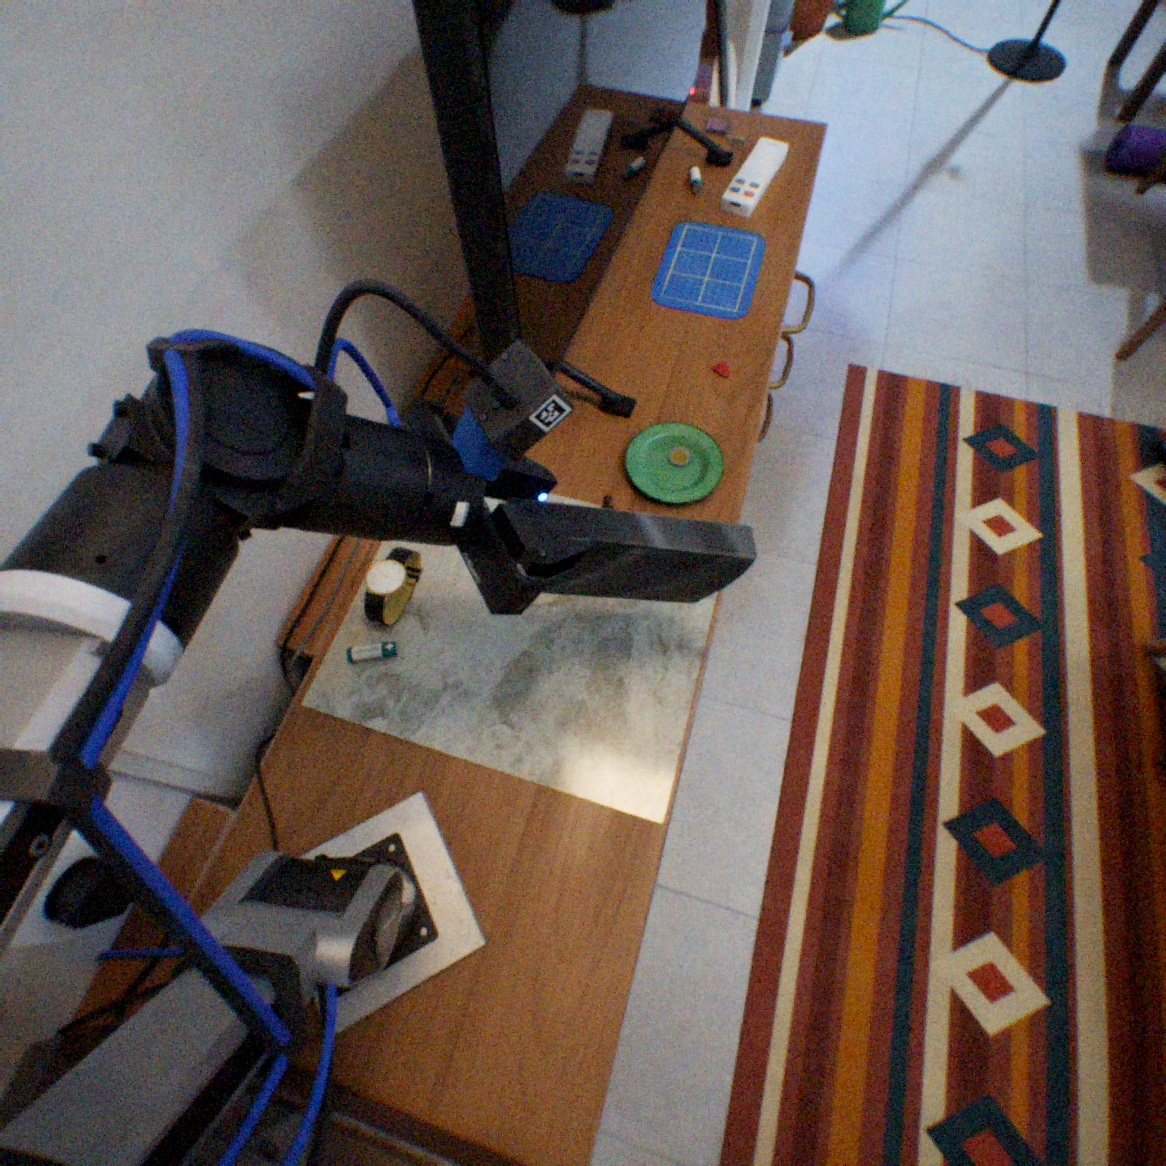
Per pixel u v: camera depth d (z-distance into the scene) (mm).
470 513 334
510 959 507
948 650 1191
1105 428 1415
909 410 1450
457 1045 482
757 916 1005
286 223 503
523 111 448
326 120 516
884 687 1162
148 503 207
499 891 529
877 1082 904
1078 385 1478
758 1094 901
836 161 1885
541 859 540
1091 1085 896
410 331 741
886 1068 911
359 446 282
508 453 319
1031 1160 860
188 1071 246
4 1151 199
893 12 2198
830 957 974
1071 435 1408
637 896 526
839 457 1395
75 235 351
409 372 765
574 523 419
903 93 2041
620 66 618
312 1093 294
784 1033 932
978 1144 870
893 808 1069
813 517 1332
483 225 471
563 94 506
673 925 1002
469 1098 468
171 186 399
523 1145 455
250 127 445
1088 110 1979
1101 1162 855
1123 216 1746
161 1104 230
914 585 1253
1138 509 1319
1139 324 1561
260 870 392
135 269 390
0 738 167
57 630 186
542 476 422
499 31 386
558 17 457
